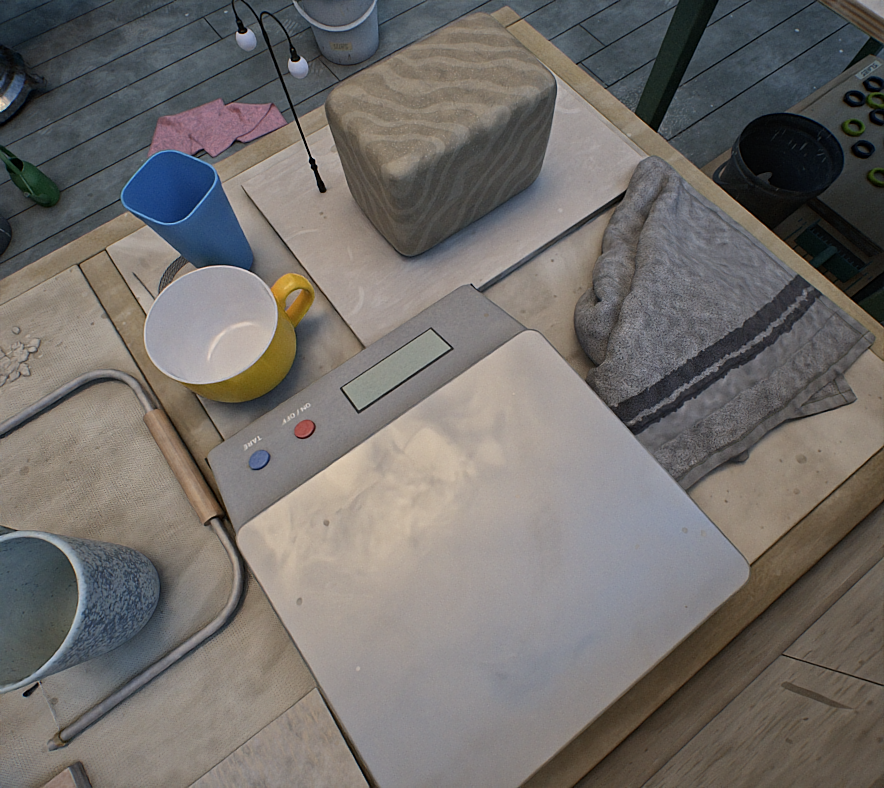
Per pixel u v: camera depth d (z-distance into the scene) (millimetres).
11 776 333
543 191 463
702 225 449
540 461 308
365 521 299
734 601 360
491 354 332
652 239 395
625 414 364
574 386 324
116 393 420
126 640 335
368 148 350
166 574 372
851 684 247
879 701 227
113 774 332
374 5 1475
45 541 306
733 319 374
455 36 377
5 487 396
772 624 343
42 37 1705
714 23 1664
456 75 364
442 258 442
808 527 376
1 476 399
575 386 324
